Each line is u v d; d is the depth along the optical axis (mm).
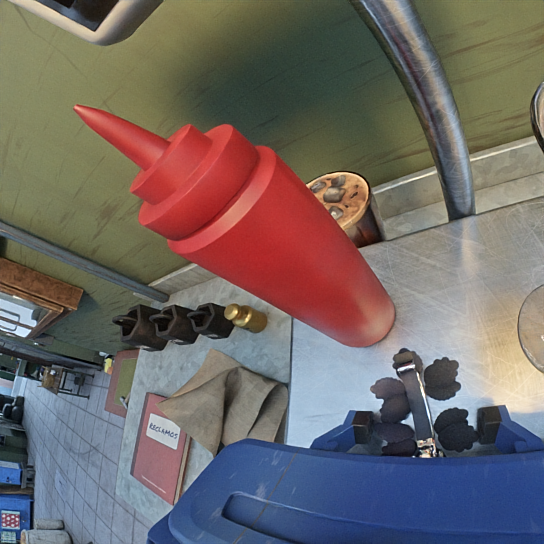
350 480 81
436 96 77
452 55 105
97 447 2366
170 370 527
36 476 3873
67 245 503
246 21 126
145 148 67
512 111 125
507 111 128
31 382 7516
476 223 138
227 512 84
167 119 236
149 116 232
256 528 72
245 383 353
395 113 188
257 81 187
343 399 167
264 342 390
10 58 132
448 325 135
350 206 195
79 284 699
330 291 106
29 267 619
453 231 151
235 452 122
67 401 3646
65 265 592
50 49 136
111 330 1190
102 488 2000
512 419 83
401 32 53
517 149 150
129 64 169
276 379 347
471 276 133
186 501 92
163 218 72
